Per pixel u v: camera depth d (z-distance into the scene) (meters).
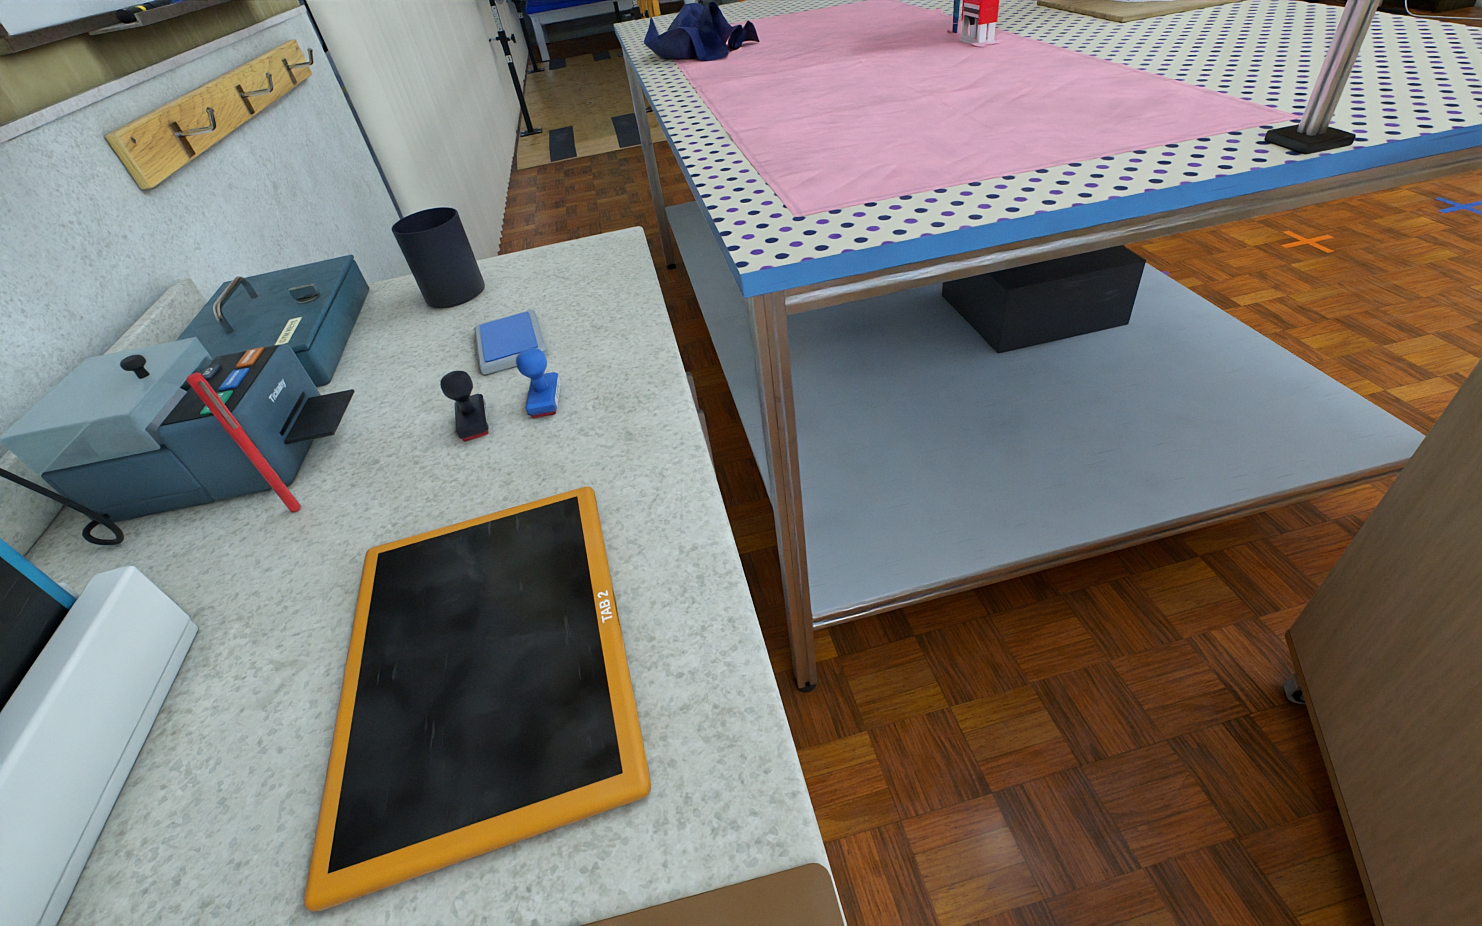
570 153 3.926
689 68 1.452
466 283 0.849
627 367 0.697
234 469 0.591
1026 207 0.718
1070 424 1.338
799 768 0.372
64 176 0.769
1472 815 0.693
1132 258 1.479
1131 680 1.166
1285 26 1.155
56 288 0.723
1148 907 0.921
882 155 0.889
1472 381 0.762
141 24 0.858
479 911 0.335
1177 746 1.074
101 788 0.392
